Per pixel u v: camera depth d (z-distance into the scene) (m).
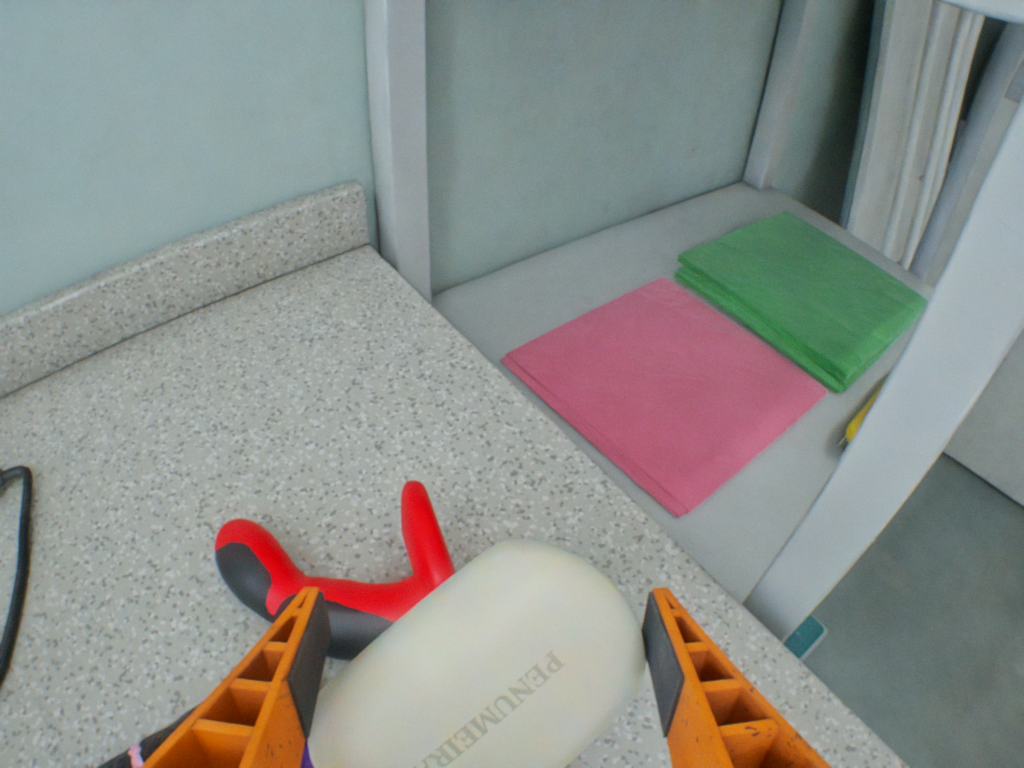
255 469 0.323
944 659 1.107
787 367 0.510
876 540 1.338
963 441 1.467
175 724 0.204
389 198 0.447
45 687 0.224
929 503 1.414
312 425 0.346
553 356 0.504
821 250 0.623
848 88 0.821
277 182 0.414
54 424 0.333
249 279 0.426
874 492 0.211
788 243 0.627
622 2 0.491
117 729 0.217
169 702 0.230
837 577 0.241
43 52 0.266
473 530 0.305
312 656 0.135
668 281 0.587
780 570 0.269
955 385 0.168
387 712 0.129
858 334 0.527
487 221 0.560
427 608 0.142
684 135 0.655
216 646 0.252
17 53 0.258
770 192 0.755
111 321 0.373
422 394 0.367
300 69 0.372
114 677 0.233
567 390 0.478
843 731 0.231
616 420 0.459
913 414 0.186
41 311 0.335
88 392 0.354
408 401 0.363
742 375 0.499
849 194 0.834
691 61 0.588
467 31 0.428
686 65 0.588
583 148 0.576
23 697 0.219
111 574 0.270
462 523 0.307
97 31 0.278
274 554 0.259
